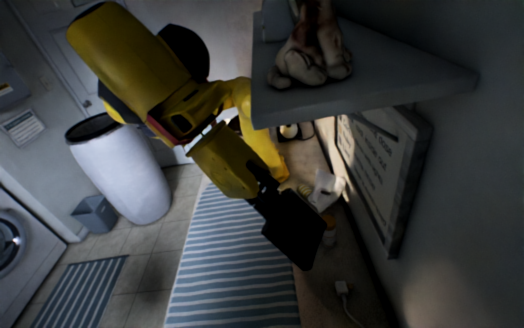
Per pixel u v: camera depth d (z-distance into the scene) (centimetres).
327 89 26.0
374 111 45.1
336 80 27.5
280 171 98.1
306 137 119.9
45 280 193.1
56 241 206.1
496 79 20.8
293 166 104.1
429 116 30.7
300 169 101.7
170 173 278.0
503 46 19.7
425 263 37.6
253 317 50.4
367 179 55.2
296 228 38.2
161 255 190.0
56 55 212.4
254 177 31.3
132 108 32.3
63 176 211.6
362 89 24.3
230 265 60.8
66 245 214.7
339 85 26.2
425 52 28.8
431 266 36.0
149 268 182.7
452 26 24.6
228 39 205.8
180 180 263.5
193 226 73.5
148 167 199.1
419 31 29.9
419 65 26.2
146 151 198.9
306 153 109.6
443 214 31.1
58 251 206.6
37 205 189.6
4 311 163.1
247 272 58.5
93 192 241.2
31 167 186.1
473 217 26.0
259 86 30.8
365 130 51.4
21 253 174.4
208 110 25.3
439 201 31.5
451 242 30.4
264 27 48.9
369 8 42.4
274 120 24.8
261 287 55.0
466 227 27.3
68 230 209.0
